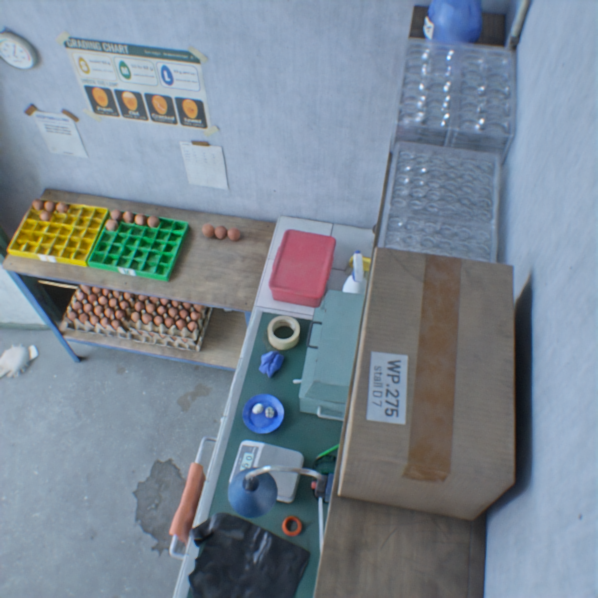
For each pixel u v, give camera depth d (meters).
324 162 1.993
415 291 0.811
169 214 2.330
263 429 1.814
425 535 0.839
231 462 1.780
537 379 0.727
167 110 1.939
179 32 1.683
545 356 0.711
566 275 0.684
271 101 1.823
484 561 0.820
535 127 0.954
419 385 0.740
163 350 2.630
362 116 1.800
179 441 2.684
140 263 2.205
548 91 0.909
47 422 2.742
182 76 1.809
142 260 2.184
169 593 2.367
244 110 1.874
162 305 2.591
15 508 2.547
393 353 0.763
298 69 1.706
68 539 2.478
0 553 2.455
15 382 2.848
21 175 2.397
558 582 0.561
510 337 0.772
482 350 0.763
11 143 2.242
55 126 2.109
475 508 0.790
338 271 2.129
